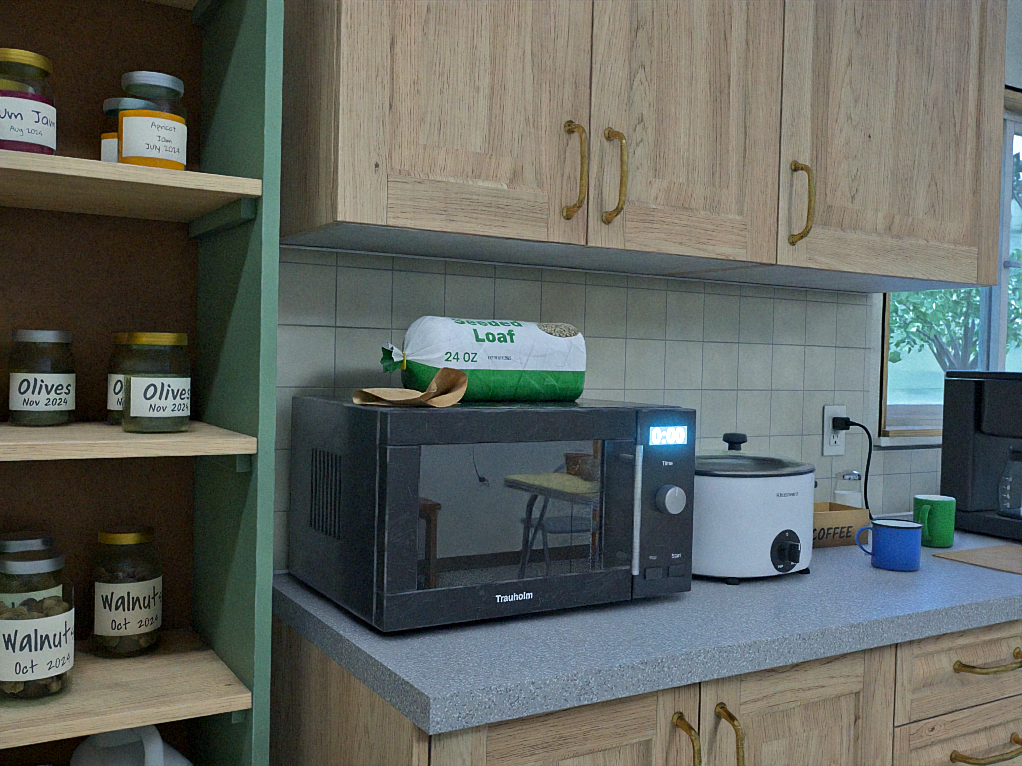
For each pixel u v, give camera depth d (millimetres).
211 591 1400
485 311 1749
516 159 1412
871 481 2300
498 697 1061
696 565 1581
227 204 1277
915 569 1707
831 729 1399
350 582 1295
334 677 1259
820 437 2206
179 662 1330
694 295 2000
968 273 1961
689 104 1575
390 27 1303
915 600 1498
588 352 1868
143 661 1330
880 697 1450
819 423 2202
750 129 1643
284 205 1458
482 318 1746
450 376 1341
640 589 1406
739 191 1646
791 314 2145
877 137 1809
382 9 1296
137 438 1161
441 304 1703
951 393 2158
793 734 1360
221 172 1375
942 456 2177
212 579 1396
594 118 1478
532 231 1428
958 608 1475
